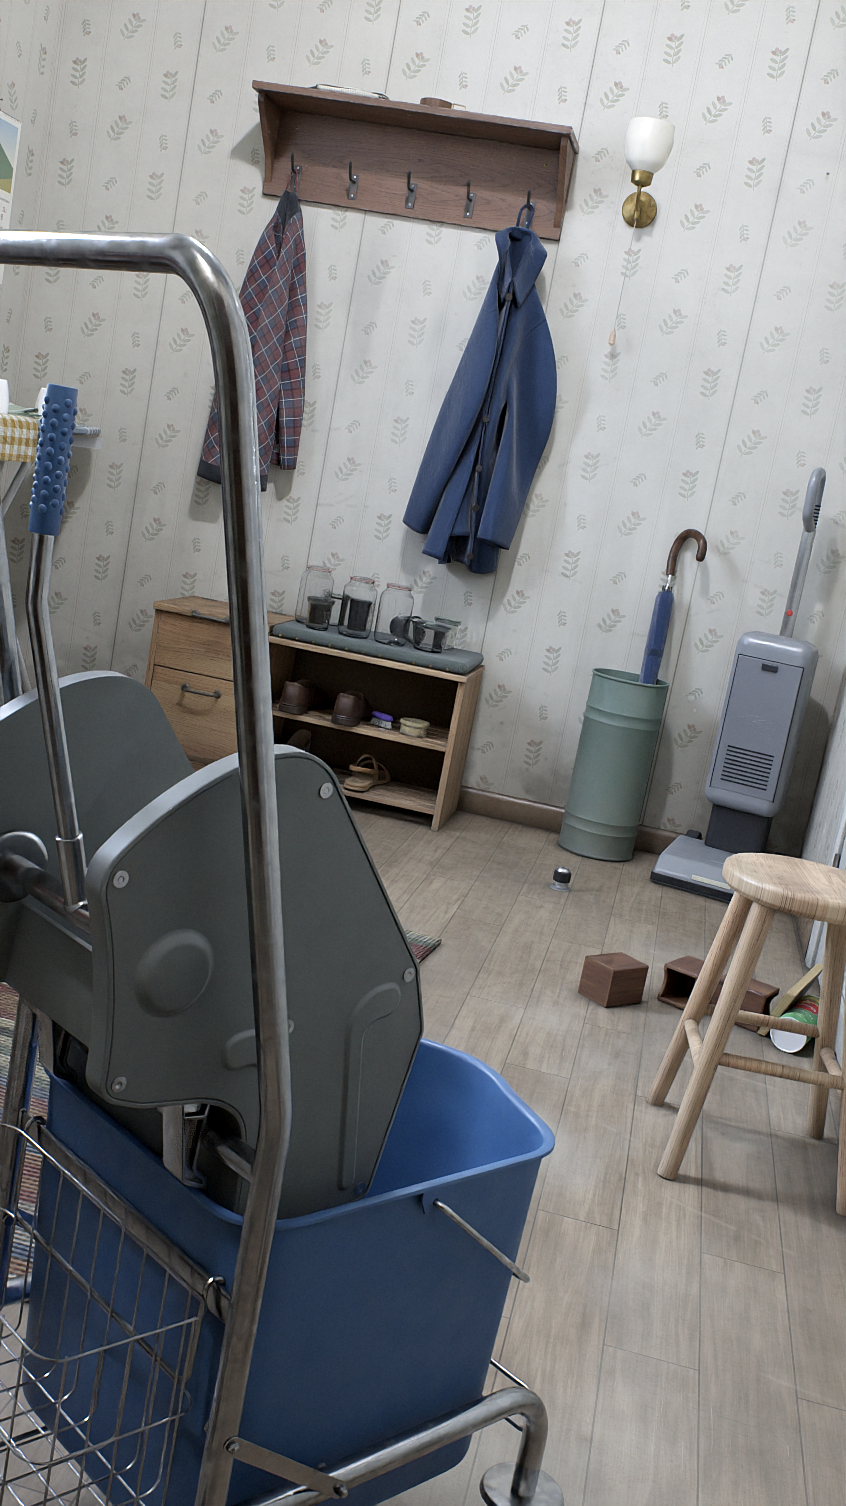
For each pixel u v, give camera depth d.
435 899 3.251
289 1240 1.001
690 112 3.771
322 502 4.105
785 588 3.905
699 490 3.909
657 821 4.064
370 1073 1.057
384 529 4.083
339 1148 1.055
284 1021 0.914
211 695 3.881
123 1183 1.082
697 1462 1.481
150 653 3.932
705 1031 2.731
